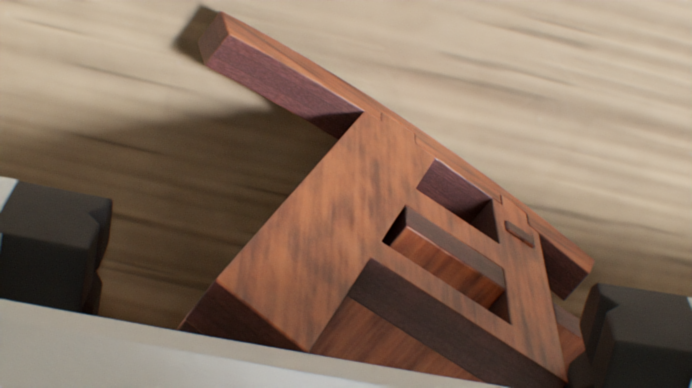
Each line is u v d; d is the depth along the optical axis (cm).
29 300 15.7
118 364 11.4
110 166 21.1
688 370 15.8
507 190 21.3
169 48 20.4
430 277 17.3
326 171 17.8
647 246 21.6
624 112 20.8
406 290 16.9
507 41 20.4
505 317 17.9
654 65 20.5
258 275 14.9
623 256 21.7
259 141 21.0
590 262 20.8
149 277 21.8
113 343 11.7
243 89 20.7
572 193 21.3
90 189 21.3
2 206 16.0
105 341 11.7
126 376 11.3
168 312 22.1
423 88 20.6
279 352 12.2
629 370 15.8
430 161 20.0
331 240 16.5
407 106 20.7
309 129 20.9
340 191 17.6
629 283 21.8
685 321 16.4
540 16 20.2
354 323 18.5
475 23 20.3
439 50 20.4
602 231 21.5
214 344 12.1
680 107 20.7
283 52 19.8
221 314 14.4
